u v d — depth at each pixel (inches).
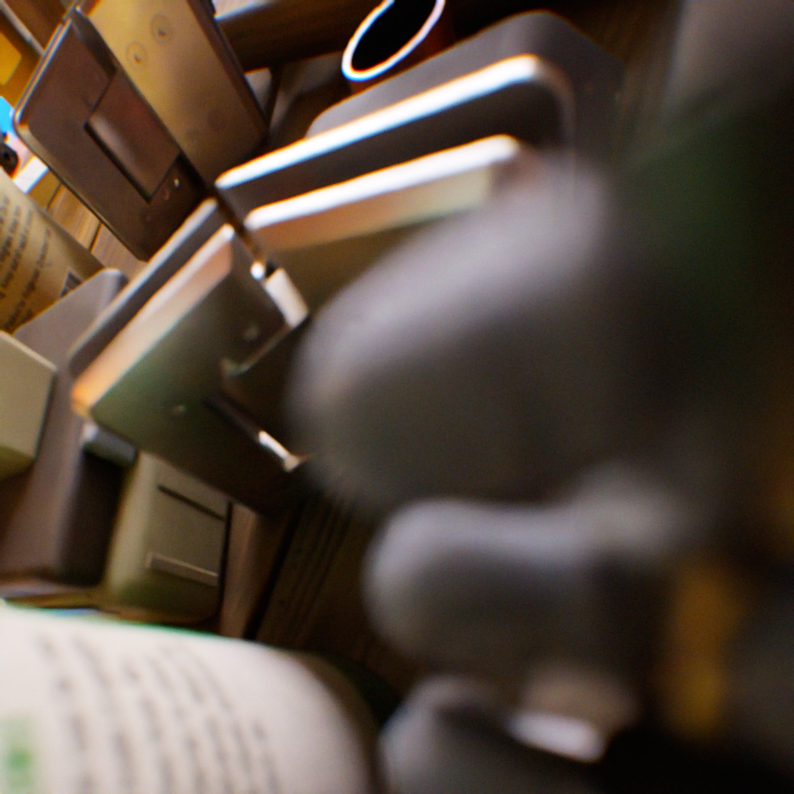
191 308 3.61
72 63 8.26
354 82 6.63
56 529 4.89
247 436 5.12
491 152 2.24
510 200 2.32
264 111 10.35
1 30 12.56
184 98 9.04
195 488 6.57
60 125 8.62
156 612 6.05
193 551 6.40
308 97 9.53
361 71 7.08
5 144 55.10
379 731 4.03
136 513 5.65
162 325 3.69
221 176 10.44
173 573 5.98
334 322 3.79
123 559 5.45
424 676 5.11
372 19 6.73
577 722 2.01
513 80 2.31
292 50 9.03
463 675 4.89
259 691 2.91
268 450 5.55
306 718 3.12
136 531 5.60
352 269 3.13
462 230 2.55
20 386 5.37
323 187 3.28
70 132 8.82
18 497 5.46
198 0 7.88
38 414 5.53
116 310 4.04
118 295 5.89
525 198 2.32
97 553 5.22
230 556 7.22
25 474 5.53
